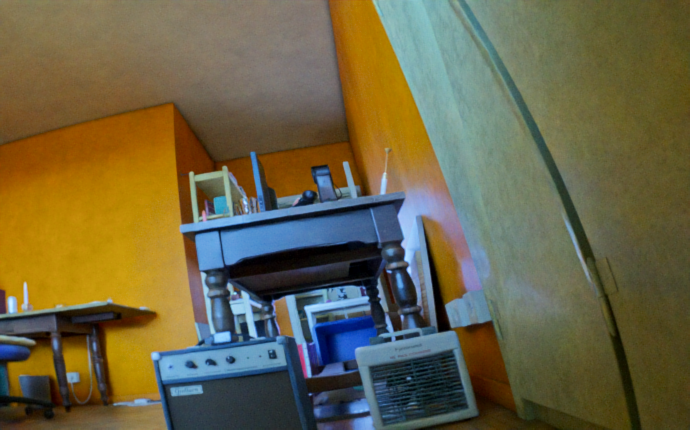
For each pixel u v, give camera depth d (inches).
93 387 110.20
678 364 11.37
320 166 84.62
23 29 90.96
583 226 16.50
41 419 70.25
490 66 21.12
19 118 128.12
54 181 133.56
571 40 13.33
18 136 138.00
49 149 138.16
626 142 12.31
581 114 14.44
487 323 39.01
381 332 91.64
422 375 38.50
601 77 12.48
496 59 20.66
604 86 12.50
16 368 111.01
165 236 126.59
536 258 22.15
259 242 56.17
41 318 93.86
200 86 138.39
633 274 13.57
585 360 18.32
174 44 115.50
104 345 114.79
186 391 35.60
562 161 16.90
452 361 37.77
